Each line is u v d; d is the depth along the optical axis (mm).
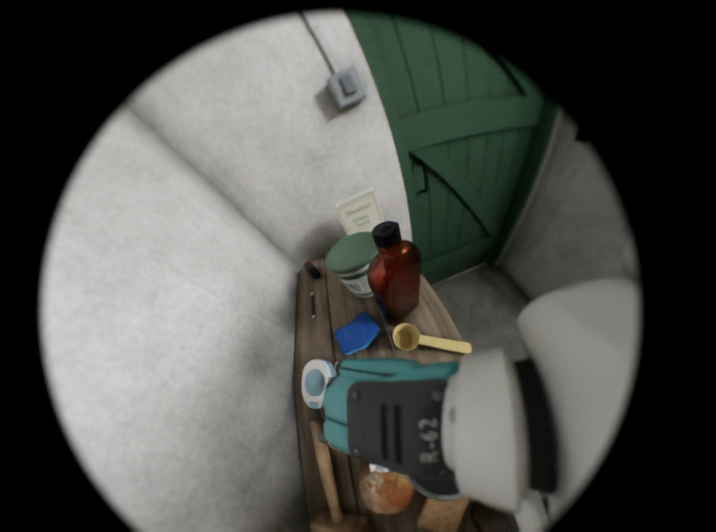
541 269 384
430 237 631
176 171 133
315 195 367
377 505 90
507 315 616
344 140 229
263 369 278
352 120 182
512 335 554
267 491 127
